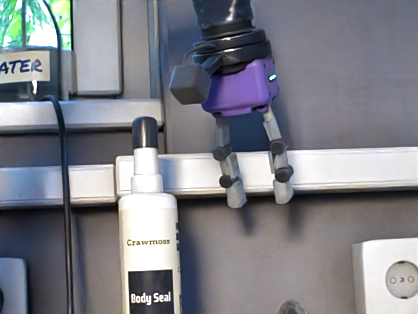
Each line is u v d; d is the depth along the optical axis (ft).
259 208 2.671
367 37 2.798
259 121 2.711
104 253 2.786
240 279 2.631
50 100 2.765
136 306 2.016
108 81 3.323
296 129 2.723
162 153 2.857
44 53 3.057
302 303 2.644
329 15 2.793
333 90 2.757
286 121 2.722
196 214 2.644
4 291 2.586
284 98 2.733
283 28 2.767
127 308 2.035
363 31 2.800
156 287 2.016
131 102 2.769
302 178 2.512
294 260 2.661
